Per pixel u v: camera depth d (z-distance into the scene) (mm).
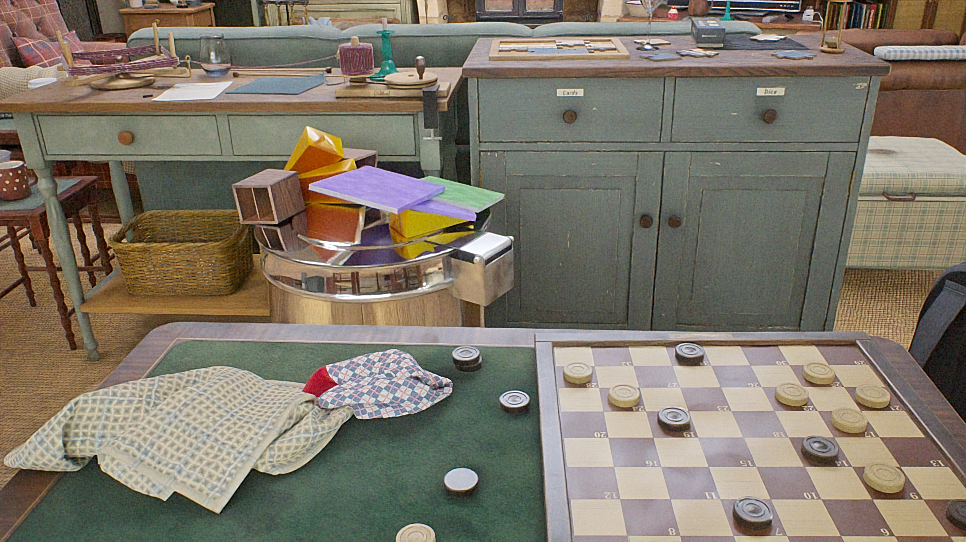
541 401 743
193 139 1932
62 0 6455
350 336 897
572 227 1930
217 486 648
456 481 653
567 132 1827
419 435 726
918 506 612
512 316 2052
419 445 712
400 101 1829
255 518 631
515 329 904
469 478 656
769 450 678
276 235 1452
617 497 629
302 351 869
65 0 6310
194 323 934
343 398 740
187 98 1893
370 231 1444
